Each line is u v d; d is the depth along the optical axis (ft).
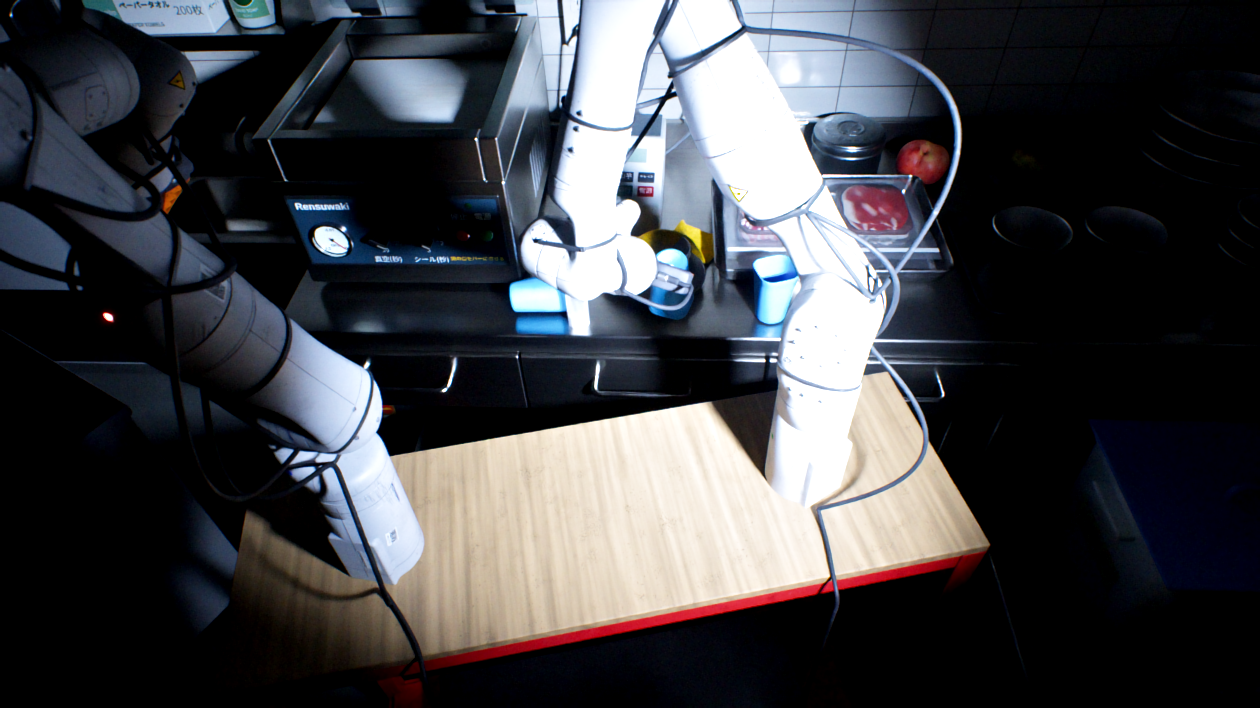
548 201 4.981
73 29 1.878
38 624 4.279
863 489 3.264
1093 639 3.976
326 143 3.742
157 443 7.315
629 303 4.252
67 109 1.674
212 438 2.079
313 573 3.105
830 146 4.802
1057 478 5.690
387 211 4.002
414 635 2.890
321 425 2.271
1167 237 4.060
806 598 5.339
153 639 5.031
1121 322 3.974
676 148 5.356
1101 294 4.114
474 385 4.394
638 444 3.487
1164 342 3.862
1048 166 4.720
